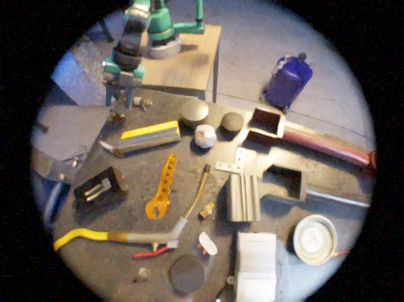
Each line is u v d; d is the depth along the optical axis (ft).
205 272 0.881
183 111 1.121
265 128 1.195
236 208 0.844
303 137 1.024
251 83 5.118
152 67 1.932
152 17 1.514
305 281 0.822
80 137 4.686
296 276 0.840
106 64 0.820
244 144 1.155
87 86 4.188
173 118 1.259
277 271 0.860
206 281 0.863
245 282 0.757
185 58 1.962
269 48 5.769
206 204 1.020
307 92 4.934
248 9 7.053
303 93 4.921
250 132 1.057
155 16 1.512
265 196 0.953
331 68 5.375
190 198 1.037
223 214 0.994
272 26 6.391
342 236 0.896
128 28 0.735
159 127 1.198
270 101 4.597
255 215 0.825
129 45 0.789
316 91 4.946
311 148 1.061
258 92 4.974
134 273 0.887
